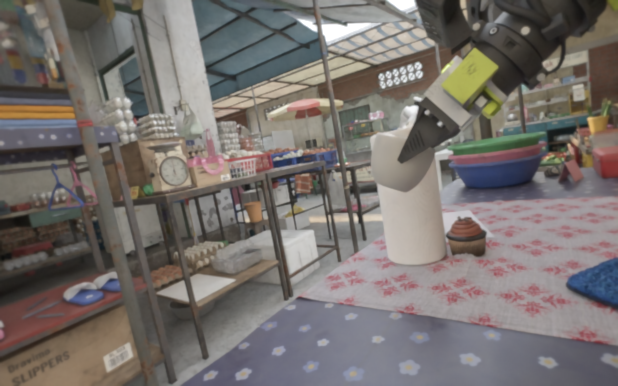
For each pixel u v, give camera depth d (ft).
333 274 1.807
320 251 10.538
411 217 1.701
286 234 9.038
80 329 4.418
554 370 0.877
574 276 1.251
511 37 0.855
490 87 0.893
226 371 1.119
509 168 3.258
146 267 4.837
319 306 1.481
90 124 4.053
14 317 4.369
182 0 11.755
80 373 4.386
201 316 7.244
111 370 4.691
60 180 14.016
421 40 22.645
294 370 1.063
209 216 12.077
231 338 6.085
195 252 7.520
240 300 7.758
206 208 11.996
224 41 17.299
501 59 0.884
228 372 1.112
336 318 1.349
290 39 17.613
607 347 0.929
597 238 1.676
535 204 2.516
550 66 18.423
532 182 3.376
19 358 3.907
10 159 5.105
